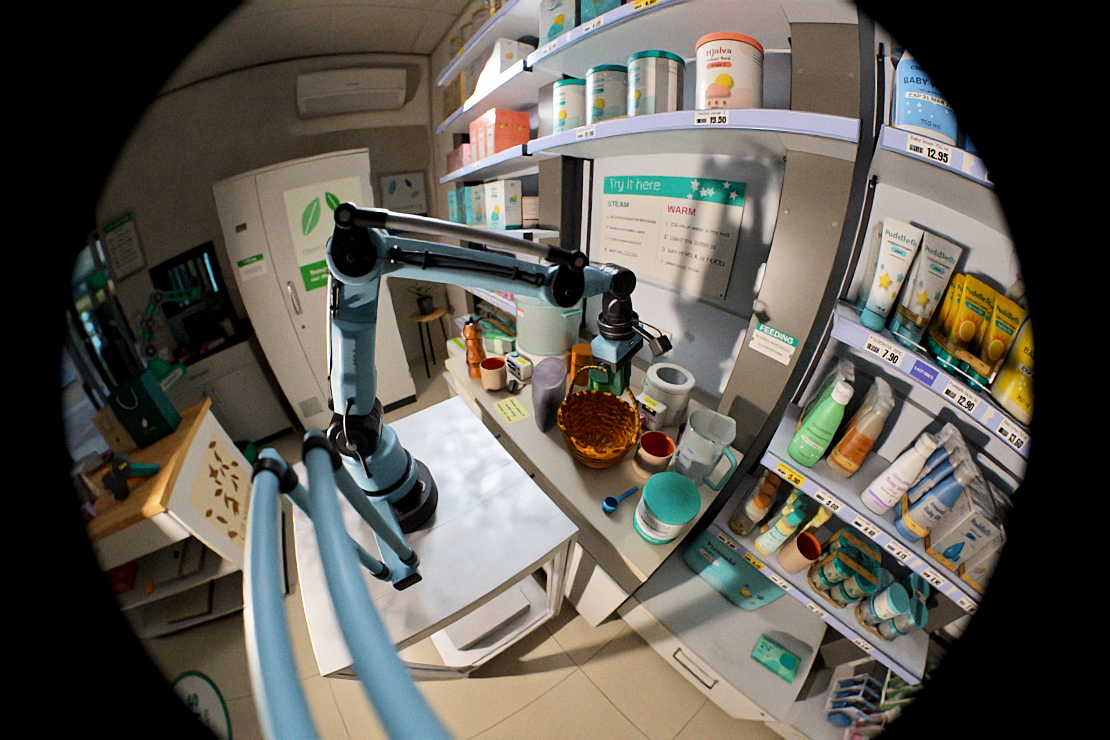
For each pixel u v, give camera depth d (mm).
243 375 1348
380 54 1085
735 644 544
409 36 981
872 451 393
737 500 637
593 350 457
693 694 624
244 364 1331
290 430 1788
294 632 700
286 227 1061
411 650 789
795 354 451
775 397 513
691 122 323
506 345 999
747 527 525
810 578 403
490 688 701
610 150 626
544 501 499
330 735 383
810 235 348
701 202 571
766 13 154
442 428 657
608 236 855
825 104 207
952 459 167
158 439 516
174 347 1072
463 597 344
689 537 898
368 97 1180
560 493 558
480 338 850
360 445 341
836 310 319
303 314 1345
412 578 293
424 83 1419
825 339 447
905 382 309
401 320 2384
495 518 466
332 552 86
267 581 69
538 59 467
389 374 1915
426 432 644
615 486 563
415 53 1237
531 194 1080
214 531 558
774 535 465
